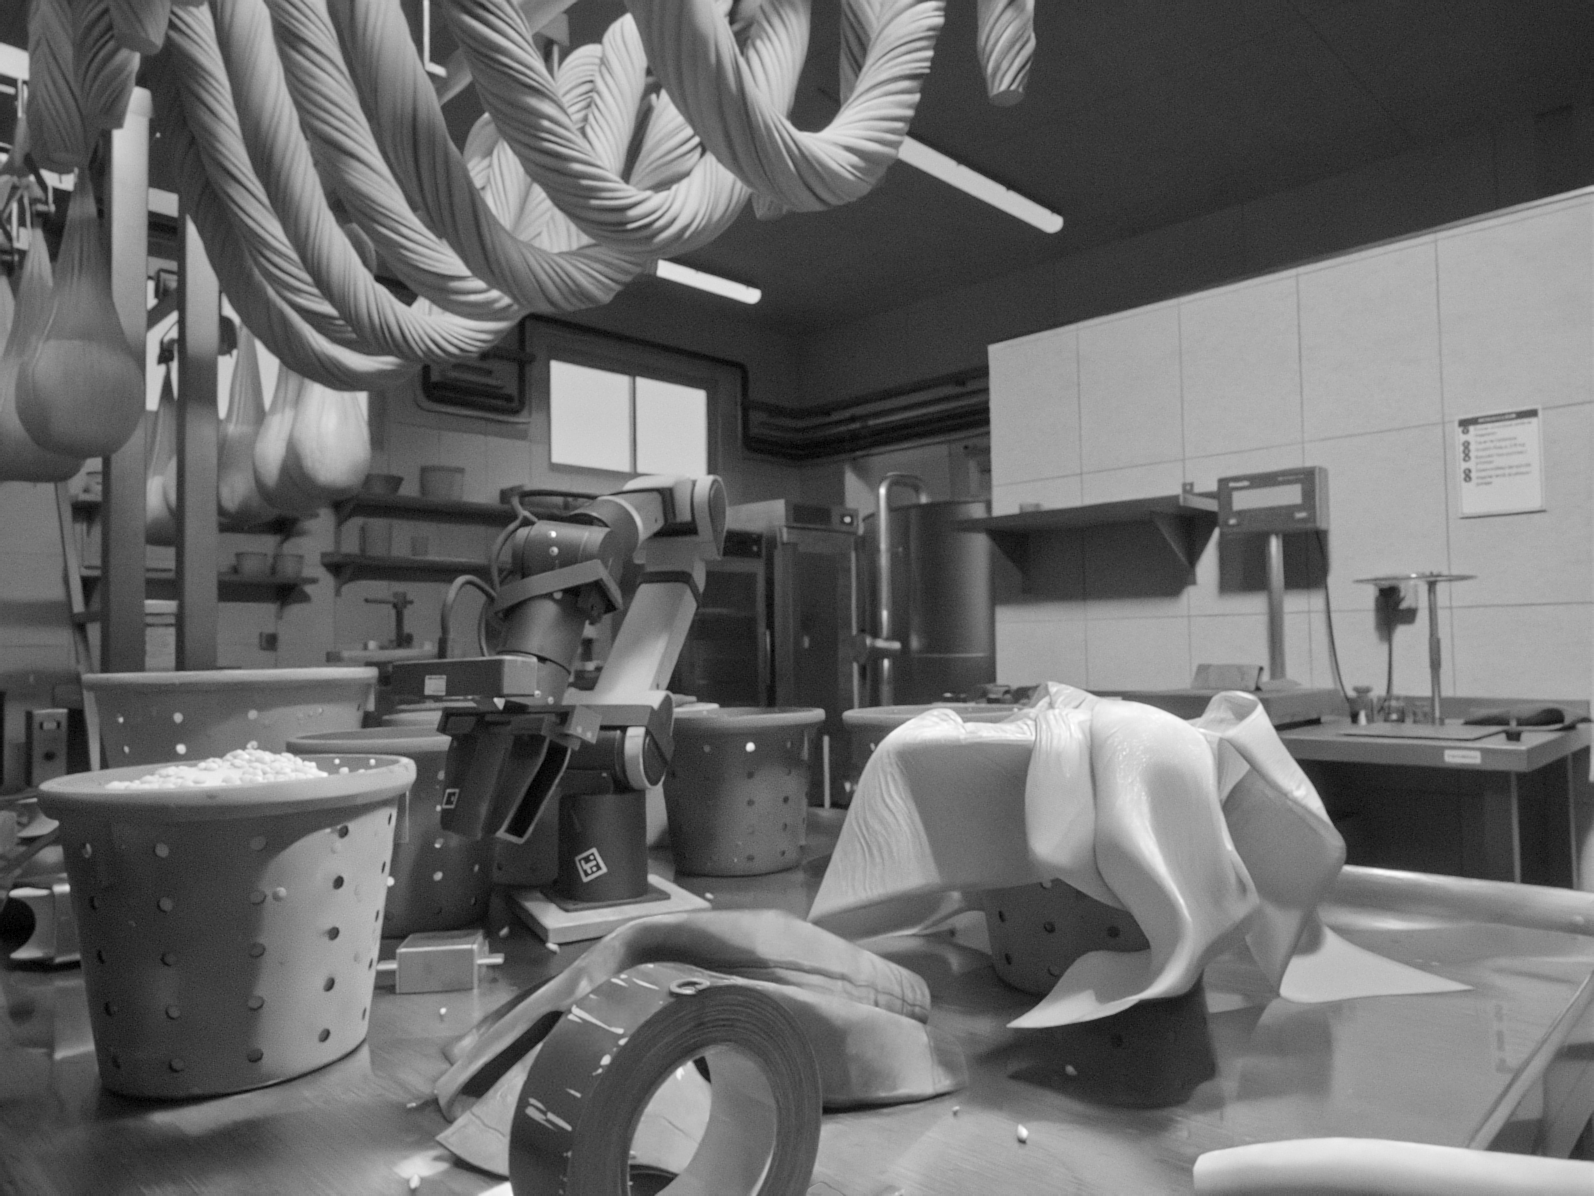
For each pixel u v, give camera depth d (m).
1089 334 2.902
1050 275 6.529
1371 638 2.394
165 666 4.942
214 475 1.970
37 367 1.446
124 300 1.878
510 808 0.734
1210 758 0.567
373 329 1.388
